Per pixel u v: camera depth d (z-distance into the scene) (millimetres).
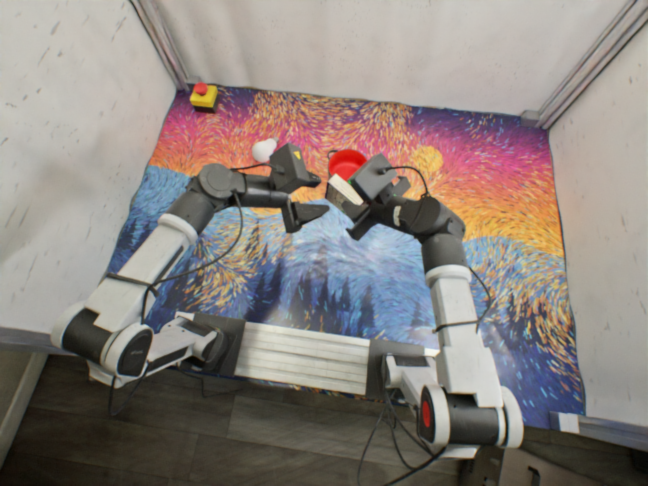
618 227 766
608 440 665
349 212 645
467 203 994
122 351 388
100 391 1630
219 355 783
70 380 1650
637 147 740
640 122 738
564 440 1539
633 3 749
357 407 1596
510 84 1013
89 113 801
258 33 969
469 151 1063
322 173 1036
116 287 419
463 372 378
